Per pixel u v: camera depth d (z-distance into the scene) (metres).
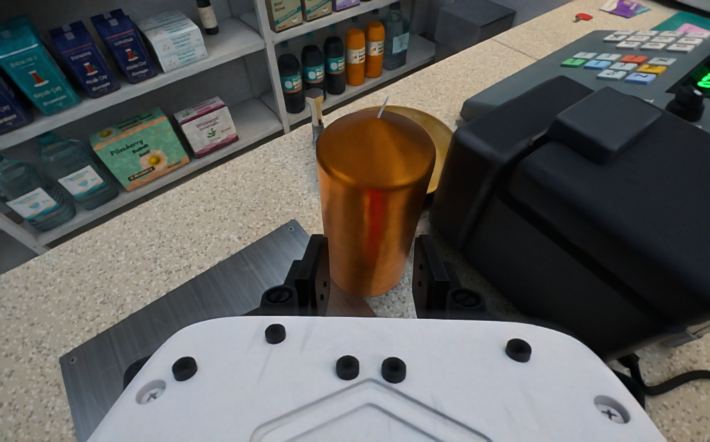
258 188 0.349
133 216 0.331
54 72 0.990
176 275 0.290
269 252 0.300
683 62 0.340
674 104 0.259
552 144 0.197
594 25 0.558
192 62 1.222
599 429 0.051
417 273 0.138
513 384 0.058
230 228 0.319
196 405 0.057
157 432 0.053
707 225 0.159
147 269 0.294
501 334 0.070
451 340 0.069
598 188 0.175
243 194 0.344
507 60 0.491
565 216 0.182
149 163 1.374
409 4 2.053
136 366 0.091
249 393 0.058
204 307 0.270
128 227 0.323
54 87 1.012
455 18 1.692
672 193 0.171
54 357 0.250
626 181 0.177
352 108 0.427
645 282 0.161
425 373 0.061
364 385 0.060
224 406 0.056
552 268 0.208
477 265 0.274
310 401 0.056
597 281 0.184
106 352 0.250
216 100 1.448
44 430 0.221
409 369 0.062
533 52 0.504
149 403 0.058
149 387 0.063
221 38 1.340
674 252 0.151
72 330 0.263
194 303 0.273
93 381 0.238
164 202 0.341
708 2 0.557
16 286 0.287
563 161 0.187
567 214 0.180
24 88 0.967
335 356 0.066
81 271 0.295
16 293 0.283
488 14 1.679
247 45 1.296
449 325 0.073
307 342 0.069
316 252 0.132
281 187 0.349
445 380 0.059
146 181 1.418
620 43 0.408
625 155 0.189
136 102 1.461
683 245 0.153
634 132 0.184
